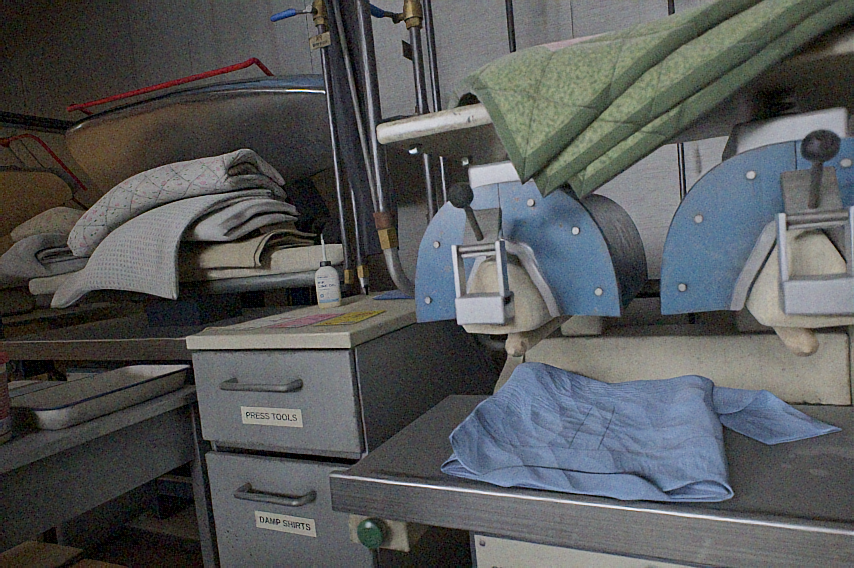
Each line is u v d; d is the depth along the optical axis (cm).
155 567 180.2
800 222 47.0
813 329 92.9
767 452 67.9
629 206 213.8
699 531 53.5
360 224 148.0
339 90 144.1
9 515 76.9
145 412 94.3
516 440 75.9
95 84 334.1
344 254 139.4
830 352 89.4
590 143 51.3
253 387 89.6
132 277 159.5
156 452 97.8
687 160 203.5
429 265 72.2
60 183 250.0
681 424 70.2
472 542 67.7
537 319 62.6
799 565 50.2
